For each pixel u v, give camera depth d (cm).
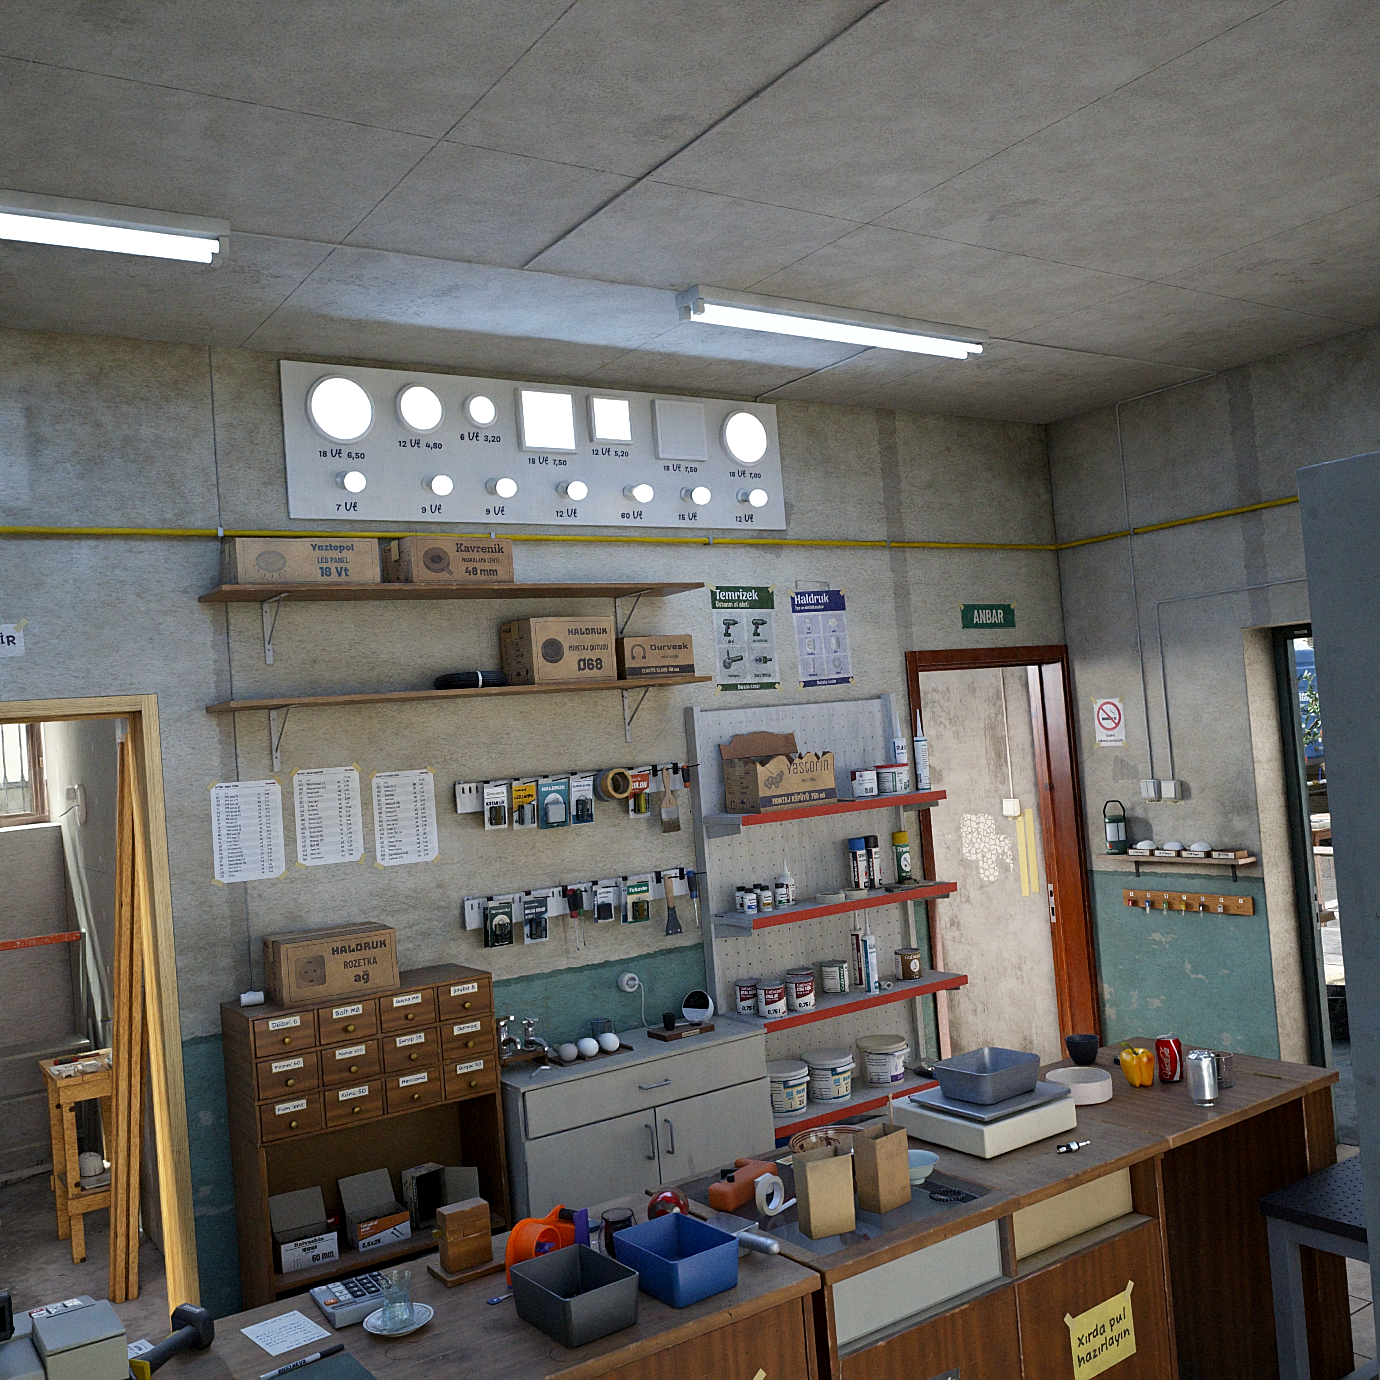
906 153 305.0
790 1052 501.4
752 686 508.2
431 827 430.8
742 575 509.5
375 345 416.0
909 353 475.6
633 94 266.4
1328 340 499.8
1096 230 365.0
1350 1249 287.1
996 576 588.8
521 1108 401.5
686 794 487.7
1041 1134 297.2
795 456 528.8
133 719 393.7
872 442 552.8
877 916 530.7
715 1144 437.7
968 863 668.2
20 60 233.9
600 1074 415.6
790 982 474.4
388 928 391.1
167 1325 456.0
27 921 651.1
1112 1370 281.8
